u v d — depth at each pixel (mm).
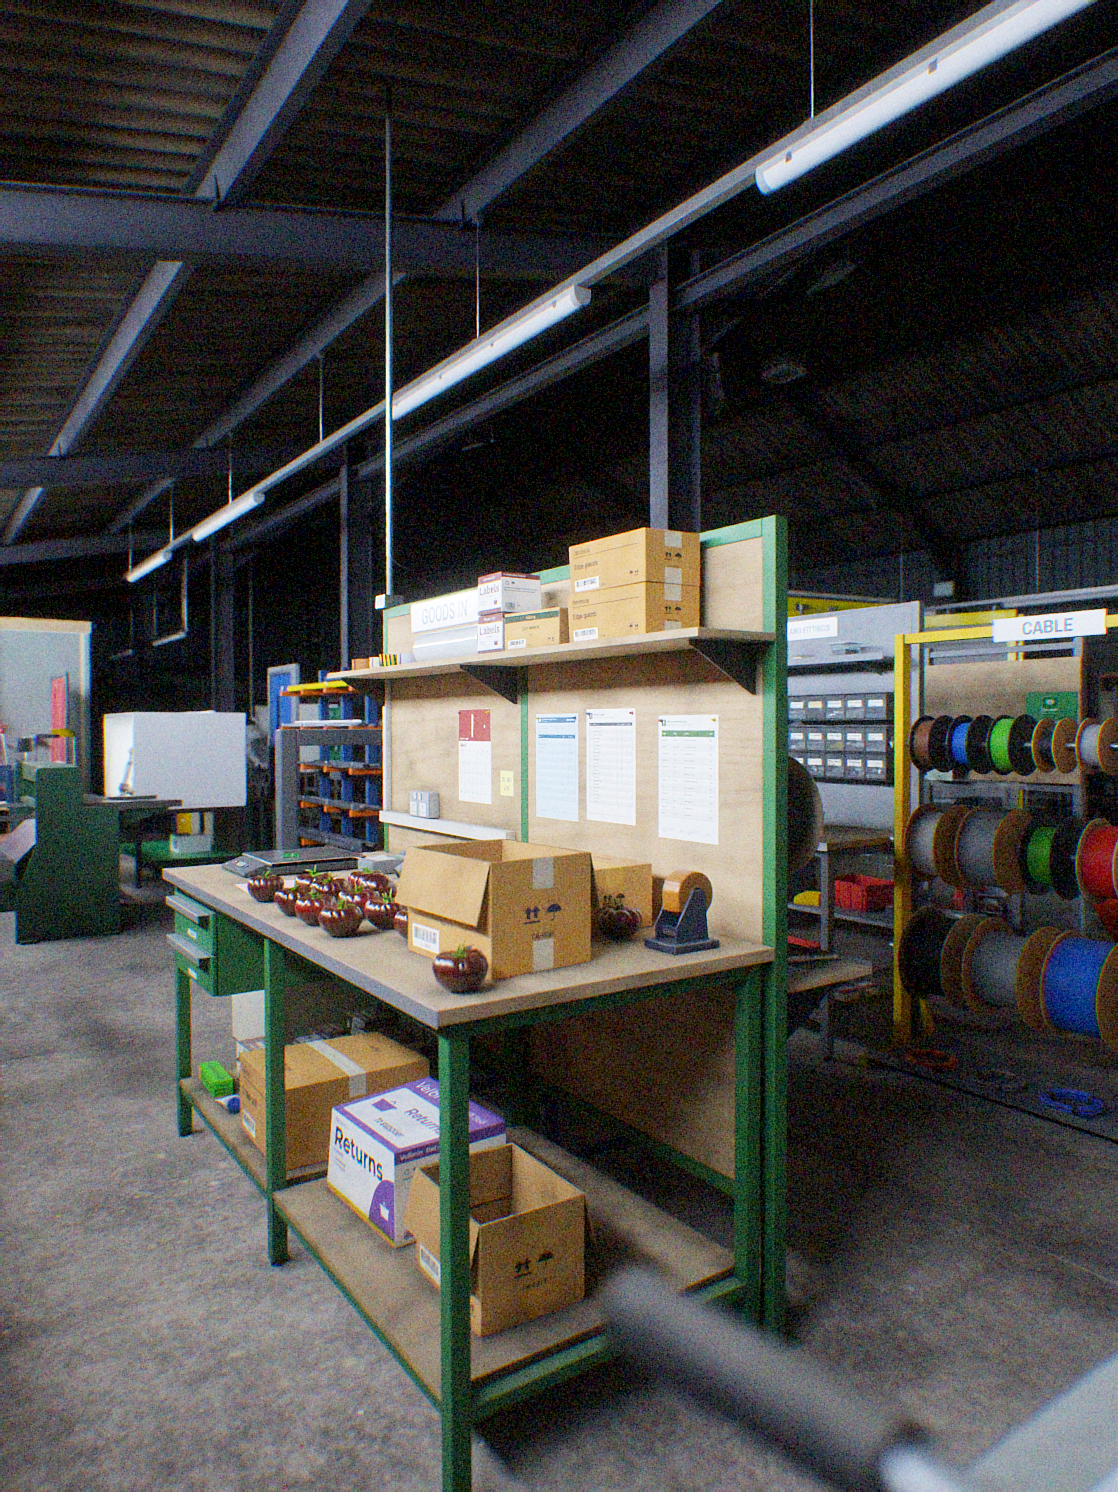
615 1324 346
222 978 2856
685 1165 2319
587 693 2630
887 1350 2117
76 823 6346
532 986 1770
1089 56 4727
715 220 5373
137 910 7307
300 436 9483
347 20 2964
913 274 10372
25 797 7121
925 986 3828
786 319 11694
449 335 7008
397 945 2105
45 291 4986
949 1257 2492
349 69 3590
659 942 2051
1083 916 5342
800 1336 2171
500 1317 1873
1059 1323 2205
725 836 2201
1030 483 12944
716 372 5463
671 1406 1946
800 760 4694
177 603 21580
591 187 4980
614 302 7751
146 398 7194
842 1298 2316
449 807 3284
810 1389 283
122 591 20890
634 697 2464
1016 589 14180
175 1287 2364
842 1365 2069
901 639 4001
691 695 2290
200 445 8566
